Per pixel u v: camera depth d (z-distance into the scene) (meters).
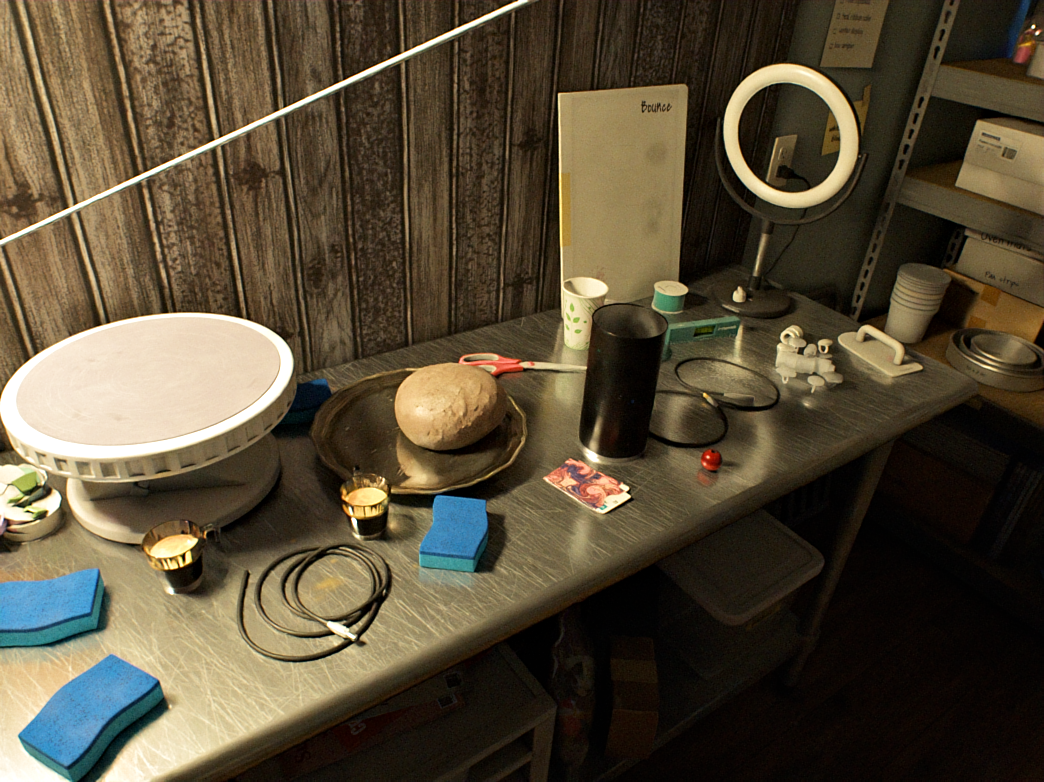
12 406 0.818
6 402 0.823
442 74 1.125
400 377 1.174
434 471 0.996
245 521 0.919
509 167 1.273
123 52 0.882
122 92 0.901
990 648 1.948
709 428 1.150
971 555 2.070
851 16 1.590
